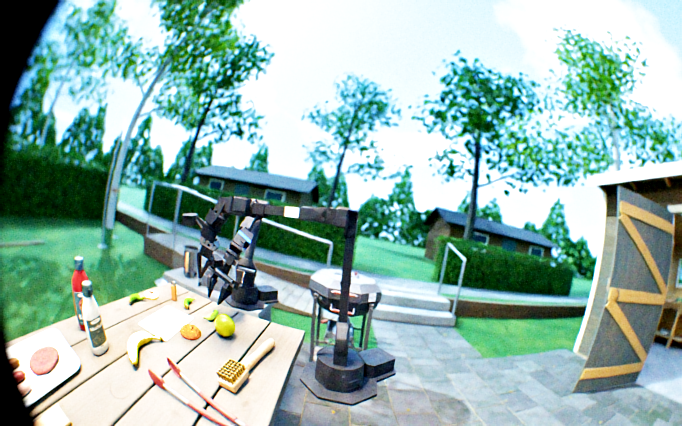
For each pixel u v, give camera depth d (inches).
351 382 19.33
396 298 141.79
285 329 29.04
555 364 89.50
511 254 243.89
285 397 43.14
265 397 13.96
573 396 58.65
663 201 64.15
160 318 13.68
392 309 131.97
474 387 69.98
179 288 23.48
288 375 19.68
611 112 161.81
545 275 260.77
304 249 197.22
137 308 11.19
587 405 50.45
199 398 8.72
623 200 62.50
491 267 239.40
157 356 8.65
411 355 90.35
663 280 57.04
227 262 23.95
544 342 121.69
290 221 194.86
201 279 53.85
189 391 8.52
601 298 96.61
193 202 160.77
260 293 34.80
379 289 62.07
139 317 10.40
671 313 99.00
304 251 196.92
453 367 84.66
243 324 24.97
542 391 65.67
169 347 11.16
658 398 35.69
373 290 59.84
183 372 9.91
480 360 93.77
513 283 250.01
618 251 62.10
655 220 58.64
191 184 159.37
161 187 144.93
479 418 51.51
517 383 73.15
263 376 16.80
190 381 9.14
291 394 45.43
